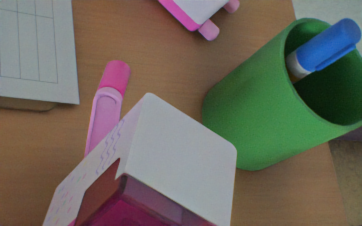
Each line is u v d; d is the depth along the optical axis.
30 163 0.399
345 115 0.456
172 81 0.483
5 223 0.376
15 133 0.401
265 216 0.480
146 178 0.306
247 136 0.449
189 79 0.492
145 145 0.318
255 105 0.431
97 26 0.466
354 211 1.647
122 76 0.367
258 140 0.445
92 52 0.455
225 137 0.463
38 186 0.396
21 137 0.402
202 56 0.508
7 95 0.403
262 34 0.555
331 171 0.535
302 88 0.493
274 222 0.483
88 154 0.374
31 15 0.435
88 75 0.446
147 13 0.495
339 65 0.465
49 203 0.395
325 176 0.529
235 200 0.471
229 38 0.532
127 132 0.330
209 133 0.354
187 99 0.484
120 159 0.315
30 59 0.422
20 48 0.421
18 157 0.396
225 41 0.528
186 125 0.346
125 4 0.487
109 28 0.471
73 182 0.368
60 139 0.416
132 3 0.491
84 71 0.445
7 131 0.399
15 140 0.399
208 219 0.314
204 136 0.350
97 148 0.364
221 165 0.344
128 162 0.305
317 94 0.485
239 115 0.445
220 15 0.537
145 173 0.307
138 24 0.487
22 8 0.433
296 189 0.507
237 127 0.451
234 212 0.467
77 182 0.360
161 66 0.483
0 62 0.409
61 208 0.359
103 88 0.356
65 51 0.438
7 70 0.410
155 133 0.328
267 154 0.456
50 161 0.406
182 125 0.344
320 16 1.080
